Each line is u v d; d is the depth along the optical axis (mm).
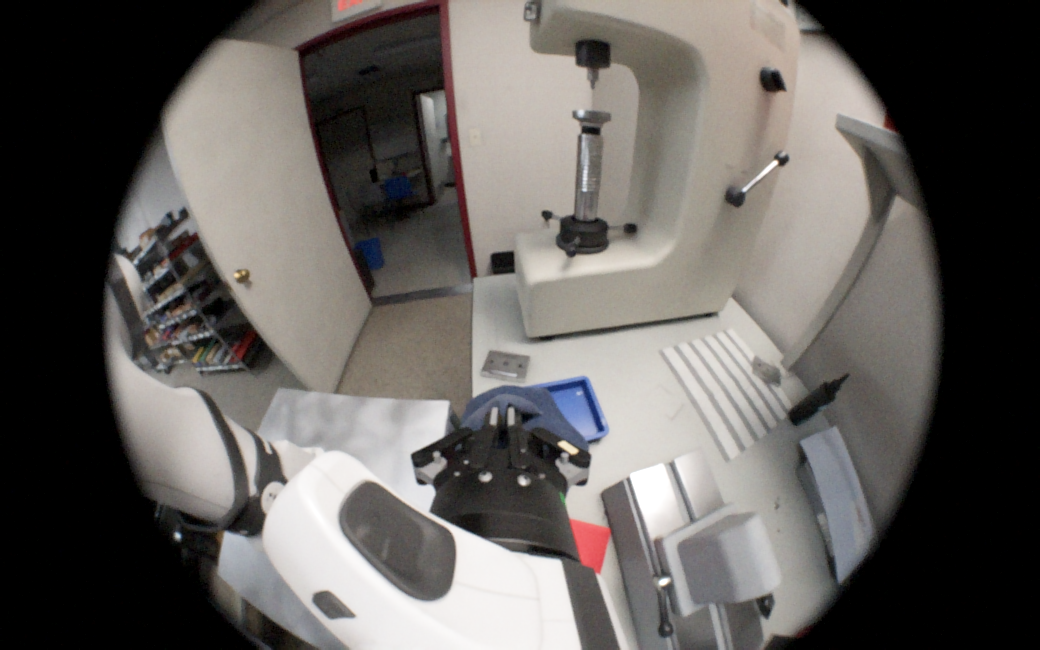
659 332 484
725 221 331
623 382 401
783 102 166
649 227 410
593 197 364
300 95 732
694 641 71
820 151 207
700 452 225
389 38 1250
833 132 154
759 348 429
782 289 415
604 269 378
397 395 1340
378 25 645
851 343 229
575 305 418
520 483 98
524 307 448
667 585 118
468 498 86
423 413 329
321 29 497
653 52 192
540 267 388
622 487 226
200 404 88
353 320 1642
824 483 164
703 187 288
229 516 70
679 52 166
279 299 907
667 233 366
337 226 1422
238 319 1706
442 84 2781
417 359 1545
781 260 404
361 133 3016
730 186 285
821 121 168
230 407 1103
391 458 275
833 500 135
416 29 1225
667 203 348
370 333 1735
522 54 929
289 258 974
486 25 770
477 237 1745
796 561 114
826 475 171
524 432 196
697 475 206
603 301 420
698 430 320
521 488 95
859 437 178
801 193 297
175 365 1301
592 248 402
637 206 440
